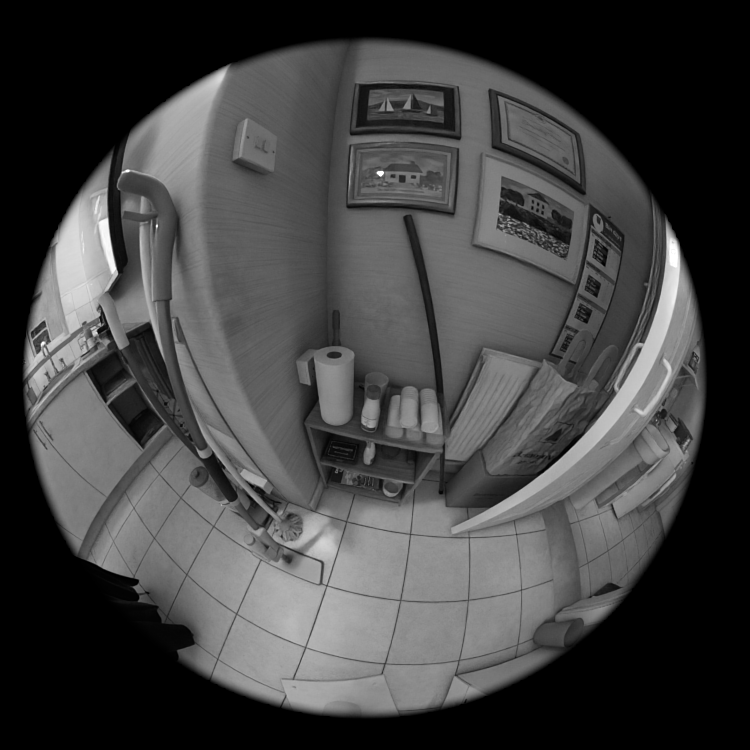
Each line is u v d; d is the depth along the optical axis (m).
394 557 0.622
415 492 0.929
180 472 0.783
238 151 0.100
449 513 0.804
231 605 0.286
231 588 0.361
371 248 0.481
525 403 0.474
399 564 0.591
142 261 0.132
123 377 0.600
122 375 0.615
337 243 0.490
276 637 0.217
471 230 0.376
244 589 0.381
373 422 0.511
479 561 0.545
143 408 0.941
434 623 0.314
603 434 0.175
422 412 0.493
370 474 0.685
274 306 0.351
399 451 0.741
